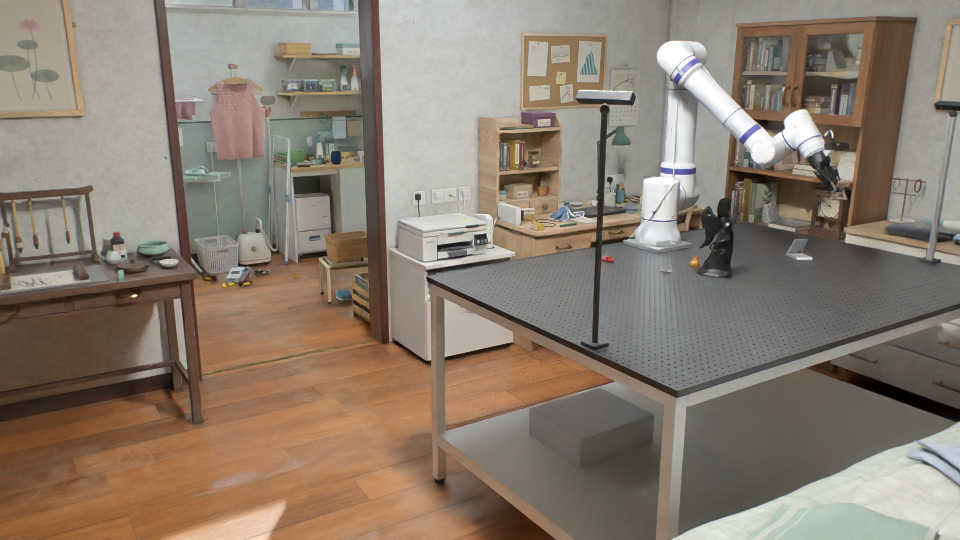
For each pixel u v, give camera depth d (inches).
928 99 161.06
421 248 172.76
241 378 170.97
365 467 133.84
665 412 81.76
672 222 136.87
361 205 273.87
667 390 80.45
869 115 160.17
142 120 152.72
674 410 80.63
